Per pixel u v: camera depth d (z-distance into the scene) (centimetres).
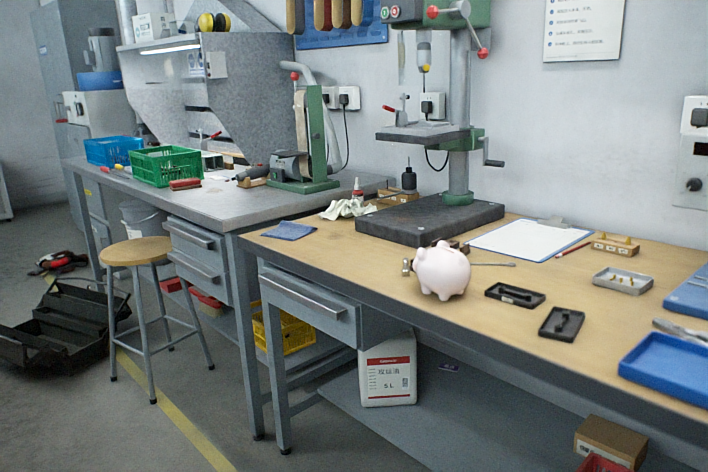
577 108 144.7
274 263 145.0
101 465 180.1
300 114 179.6
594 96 140.5
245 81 219.3
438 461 147.6
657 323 93.1
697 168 108.4
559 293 109.6
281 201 175.8
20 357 215.8
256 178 201.0
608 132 140.0
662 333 87.2
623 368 79.3
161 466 178.5
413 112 189.6
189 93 291.1
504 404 170.6
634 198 139.0
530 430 158.0
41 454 186.6
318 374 202.9
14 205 541.2
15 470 179.4
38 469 179.4
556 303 105.2
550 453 148.4
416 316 106.7
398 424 163.6
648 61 128.7
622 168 139.5
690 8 119.6
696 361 82.5
